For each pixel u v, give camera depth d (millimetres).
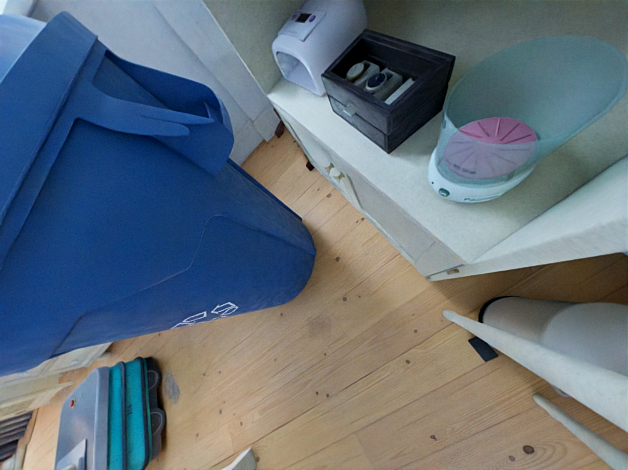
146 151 218
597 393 118
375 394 553
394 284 605
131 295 240
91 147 174
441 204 233
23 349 181
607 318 244
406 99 215
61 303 179
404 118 237
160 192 227
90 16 575
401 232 382
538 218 176
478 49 260
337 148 335
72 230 167
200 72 803
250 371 778
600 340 239
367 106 242
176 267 258
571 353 250
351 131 330
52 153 147
